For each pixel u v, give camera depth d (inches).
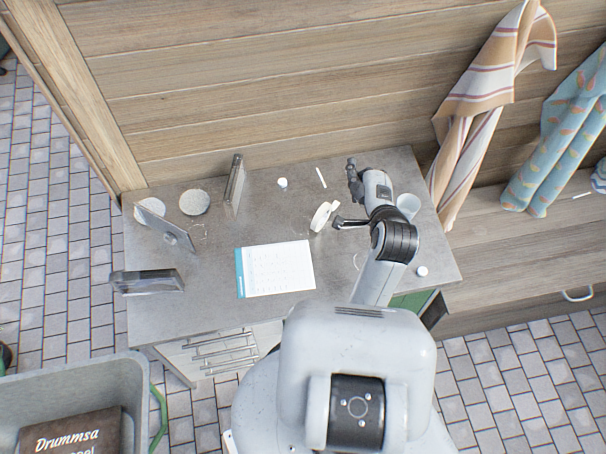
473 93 48.66
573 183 73.22
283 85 47.26
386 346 13.94
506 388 80.67
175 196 56.52
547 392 80.33
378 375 13.95
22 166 99.62
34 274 88.69
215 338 52.73
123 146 50.11
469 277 65.87
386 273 34.15
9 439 62.97
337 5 40.52
